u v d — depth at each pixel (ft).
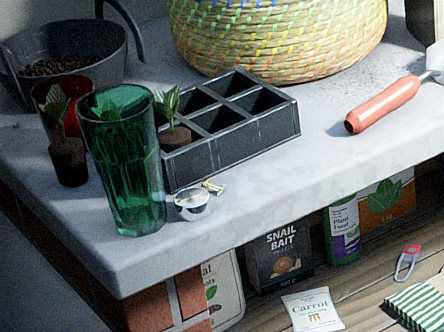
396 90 5.133
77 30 5.756
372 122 5.072
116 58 5.430
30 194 4.973
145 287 4.572
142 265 4.515
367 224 7.141
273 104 5.129
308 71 5.393
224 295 6.405
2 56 5.209
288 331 6.482
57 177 4.933
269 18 5.229
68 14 5.940
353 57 5.483
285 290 6.778
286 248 6.656
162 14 6.237
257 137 4.961
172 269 4.606
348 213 6.735
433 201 7.374
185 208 4.619
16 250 3.747
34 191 4.935
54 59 5.722
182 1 5.387
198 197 4.665
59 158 4.827
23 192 5.058
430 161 7.876
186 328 5.047
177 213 4.659
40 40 5.726
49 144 5.224
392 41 5.754
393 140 5.016
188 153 4.775
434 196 7.418
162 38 5.990
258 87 5.133
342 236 6.794
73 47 5.779
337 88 5.423
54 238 5.281
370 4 5.461
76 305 3.503
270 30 5.253
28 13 5.822
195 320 5.057
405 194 7.212
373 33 5.527
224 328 6.511
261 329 6.516
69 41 5.771
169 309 4.948
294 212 4.841
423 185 7.529
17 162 5.121
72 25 5.746
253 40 5.281
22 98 5.246
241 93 5.102
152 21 6.160
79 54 5.771
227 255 6.303
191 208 4.617
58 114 4.756
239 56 5.347
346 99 5.333
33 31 5.699
